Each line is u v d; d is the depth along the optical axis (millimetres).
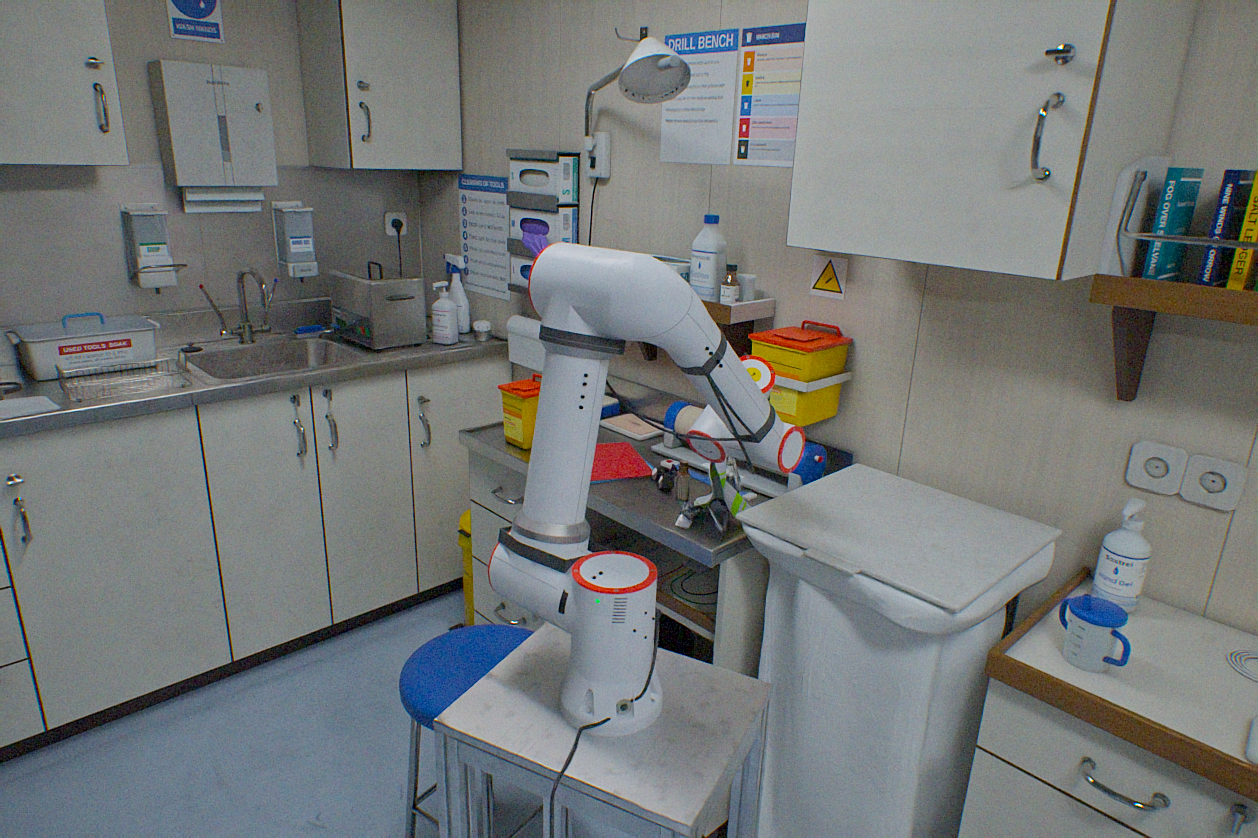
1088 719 1170
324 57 2511
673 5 2000
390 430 2536
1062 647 1310
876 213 1319
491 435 2174
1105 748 1183
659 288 1029
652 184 2168
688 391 2221
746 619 1708
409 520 2668
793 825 1653
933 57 1205
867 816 1491
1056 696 1198
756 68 1861
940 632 1294
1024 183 1147
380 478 2554
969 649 1385
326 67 2514
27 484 1907
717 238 1923
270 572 2379
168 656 2235
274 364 2650
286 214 2716
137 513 2089
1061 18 1074
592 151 2267
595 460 2007
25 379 2170
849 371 1841
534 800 2016
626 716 1108
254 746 2160
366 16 2435
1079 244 1164
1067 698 1187
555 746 1082
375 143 2550
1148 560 1388
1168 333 1376
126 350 2272
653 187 2167
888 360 1765
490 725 1116
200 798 1985
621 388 2383
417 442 2614
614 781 1025
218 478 2208
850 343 1825
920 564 1369
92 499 2009
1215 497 1364
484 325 2766
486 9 2532
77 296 2376
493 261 2765
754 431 1251
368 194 2901
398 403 2531
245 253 2666
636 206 2227
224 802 1975
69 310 2372
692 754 1076
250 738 2189
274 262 2736
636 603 1068
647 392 2305
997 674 1259
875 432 1824
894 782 1441
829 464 1902
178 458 2124
